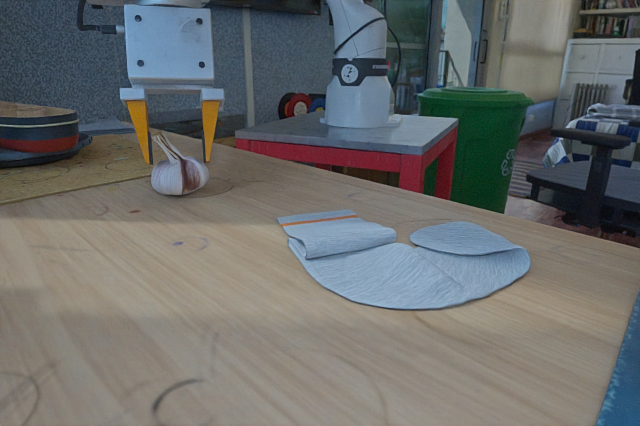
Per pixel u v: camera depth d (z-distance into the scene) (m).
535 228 0.357
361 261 0.284
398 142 0.730
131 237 0.338
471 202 2.167
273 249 0.317
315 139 0.780
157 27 0.395
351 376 0.189
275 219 0.377
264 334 0.219
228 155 0.631
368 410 0.171
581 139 1.341
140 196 0.441
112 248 0.318
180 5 0.400
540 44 4.615
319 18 2.318
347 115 0.884
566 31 5.132
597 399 0.174
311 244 0.290
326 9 2.337
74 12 1.492
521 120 2.118
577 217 1.632
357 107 0.876
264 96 2.186
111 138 0.758
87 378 0.186
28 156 0.532
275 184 0.483
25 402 0.172
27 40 1.414
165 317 0.233
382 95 0.880
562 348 0.206
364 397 0.177
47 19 1.439
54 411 0.168
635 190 1.410
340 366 0.196
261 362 0.198
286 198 0.434
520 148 4.507
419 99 2.204
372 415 0.168
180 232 0.348
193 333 0.219
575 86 5.216
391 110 0.928
